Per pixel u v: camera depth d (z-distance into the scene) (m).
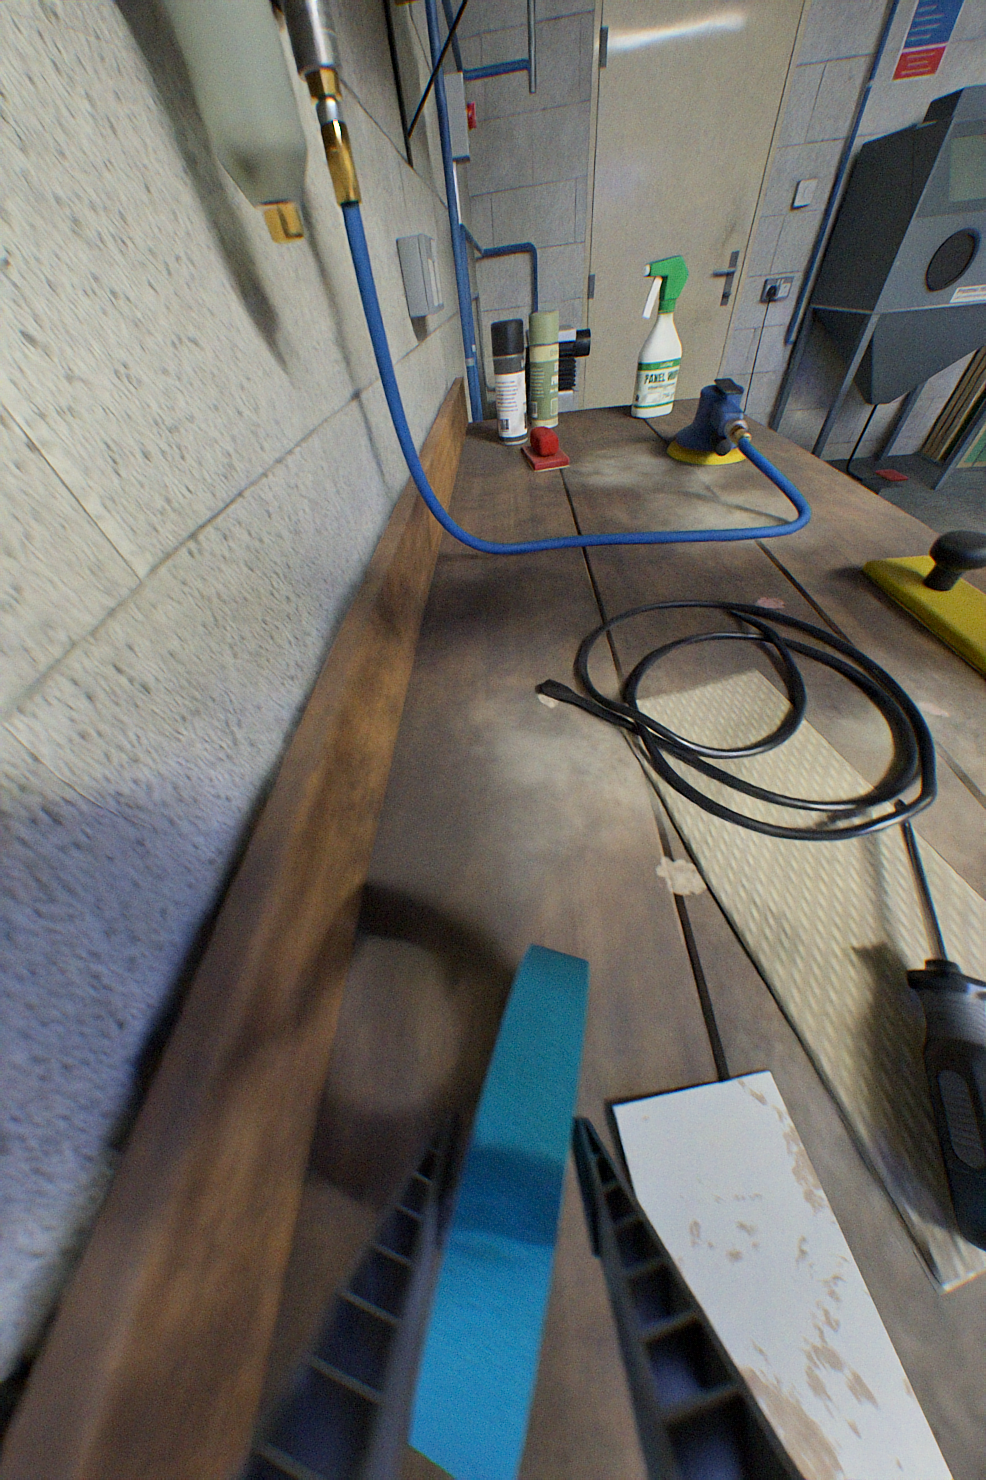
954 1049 0.167
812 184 1.906
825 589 0.433
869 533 0.500
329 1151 0.189
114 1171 0.135
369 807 0.288
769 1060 0.193
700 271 2.179
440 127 0.795
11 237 0.117
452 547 0.589
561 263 2.179
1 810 0.112
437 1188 0.091
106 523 0.148
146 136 0.164
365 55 0.458
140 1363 0.103
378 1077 0.206
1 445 0.114
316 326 0.315
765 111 1.774
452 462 0.751
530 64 1.308
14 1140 0.109
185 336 0.184
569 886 0.260
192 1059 0.137
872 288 1.817
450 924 0.253
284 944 0.180
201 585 0.191
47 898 0.122
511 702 0.372
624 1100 0.190
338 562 0.343
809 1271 0.149
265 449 0.245
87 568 0.138
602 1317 0.149
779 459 0.689
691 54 1.672
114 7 0.150
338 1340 0.064
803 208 1.988
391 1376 0.056
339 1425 0.054
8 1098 0.108
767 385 2.552
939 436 2.613
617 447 0.810
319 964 0.209
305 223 0.301
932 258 1.683
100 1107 0.132
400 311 0.569
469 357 1.079
